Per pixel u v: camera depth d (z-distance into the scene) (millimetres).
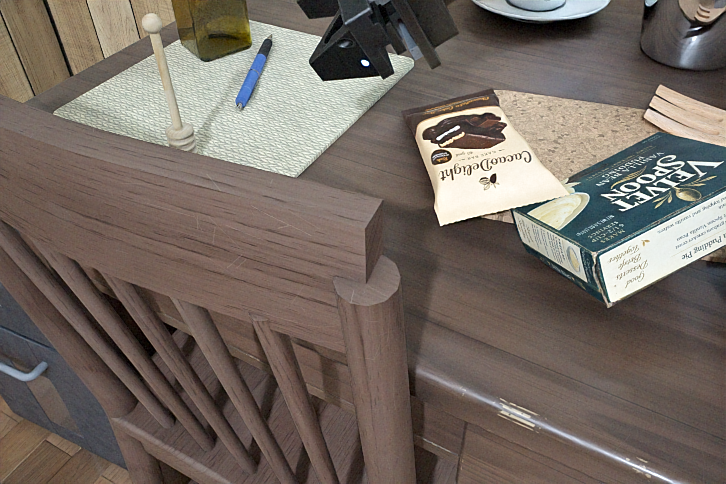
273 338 293
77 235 303
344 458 612
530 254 393
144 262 291
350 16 341
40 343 882
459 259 392
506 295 369
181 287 292
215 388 674
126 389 637
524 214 368
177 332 732
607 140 480
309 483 594
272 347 299
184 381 446
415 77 567
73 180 273
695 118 486
